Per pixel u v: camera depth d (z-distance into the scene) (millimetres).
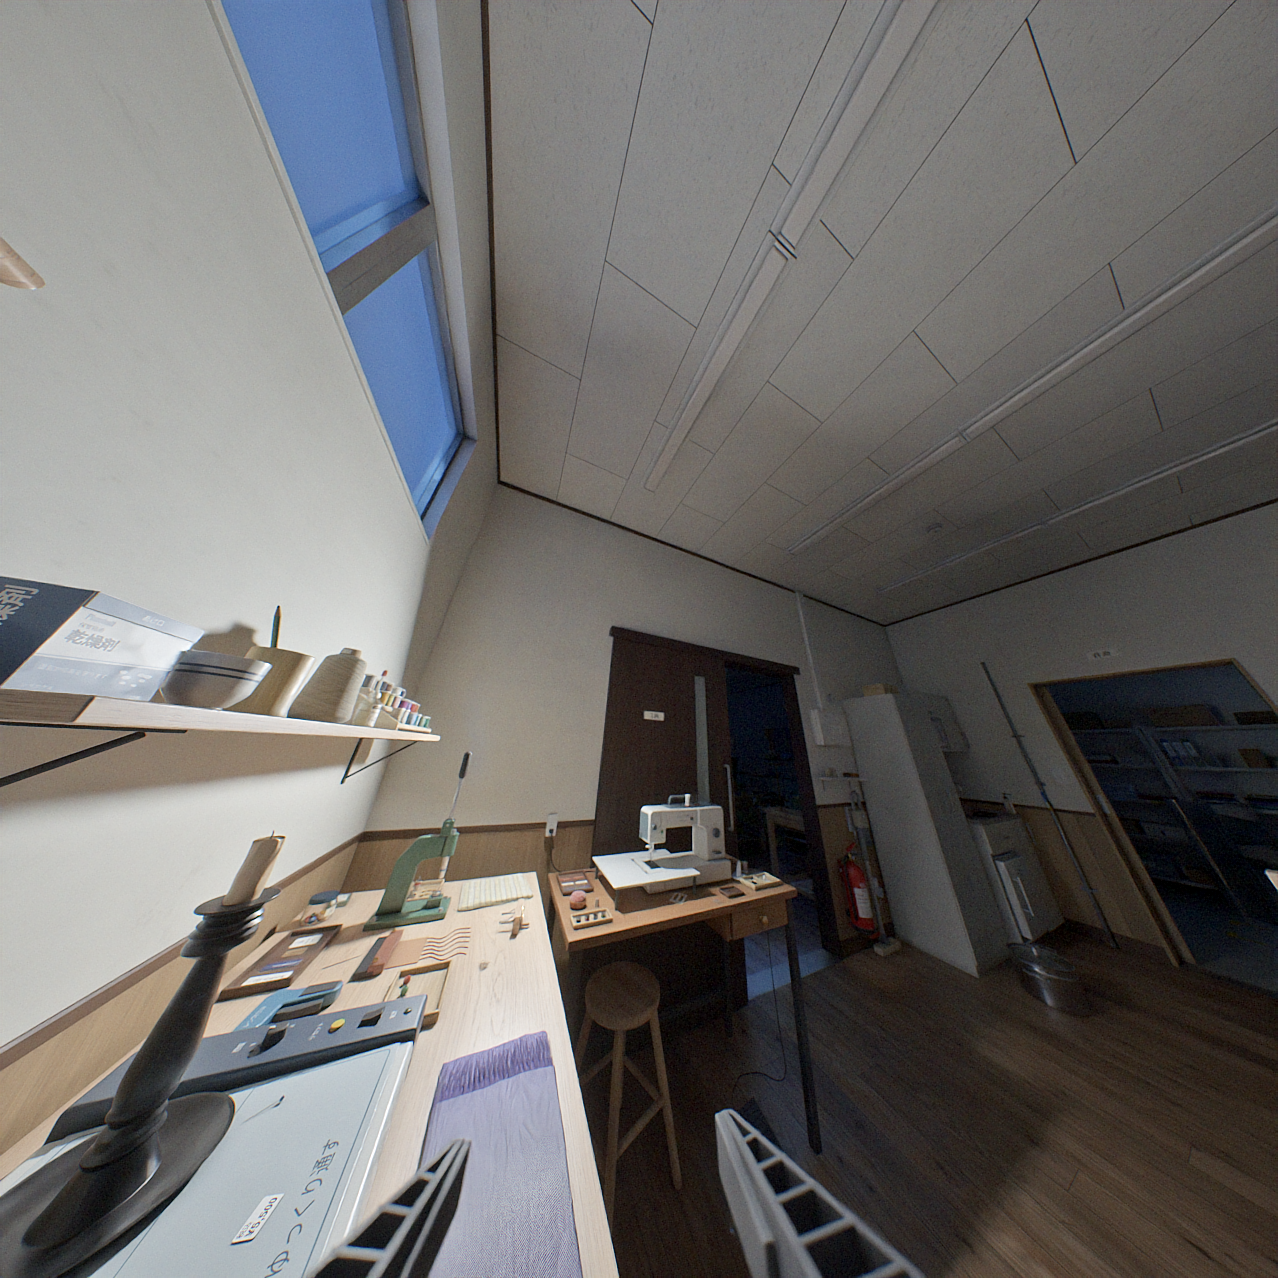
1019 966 1683
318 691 567
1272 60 727
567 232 1047
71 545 298
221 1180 282
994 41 728
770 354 1353
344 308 603
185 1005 313
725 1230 785
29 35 218
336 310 524
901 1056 1276
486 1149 347
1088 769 2435
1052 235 1002
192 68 300
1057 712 2644
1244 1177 906
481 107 812
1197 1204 848
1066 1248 766
